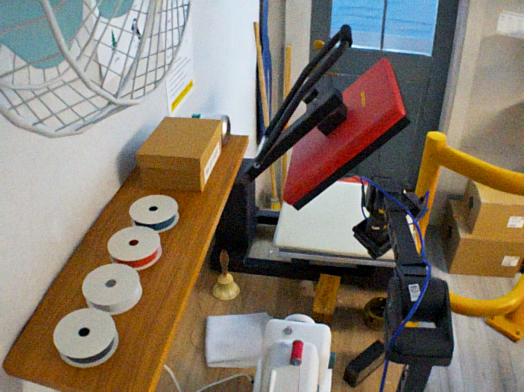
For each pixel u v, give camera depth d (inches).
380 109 41.82
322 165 44.41
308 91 48.73
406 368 23.47
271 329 36.50
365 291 54.44
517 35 86.49
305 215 56.08
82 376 19.44
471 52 90.49
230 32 62.95
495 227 94.07
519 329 82.97
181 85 44.19
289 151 111.78
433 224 116.75
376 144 42.22
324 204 58.08
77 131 13.26
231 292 53.42
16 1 18.24
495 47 89.28
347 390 42.95
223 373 44.76
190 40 45.24
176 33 40.83
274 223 64.19
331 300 47.73
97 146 28.70
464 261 98.73
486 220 93.34
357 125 43.80
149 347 21.11
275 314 51.52
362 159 43.34
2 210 19.54
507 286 97.05
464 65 92.44
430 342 22.45
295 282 55.82
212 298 53.49
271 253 60.26
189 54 45.50
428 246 109.71
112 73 28.97
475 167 61.28
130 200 31.32
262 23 85.84
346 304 52.72
